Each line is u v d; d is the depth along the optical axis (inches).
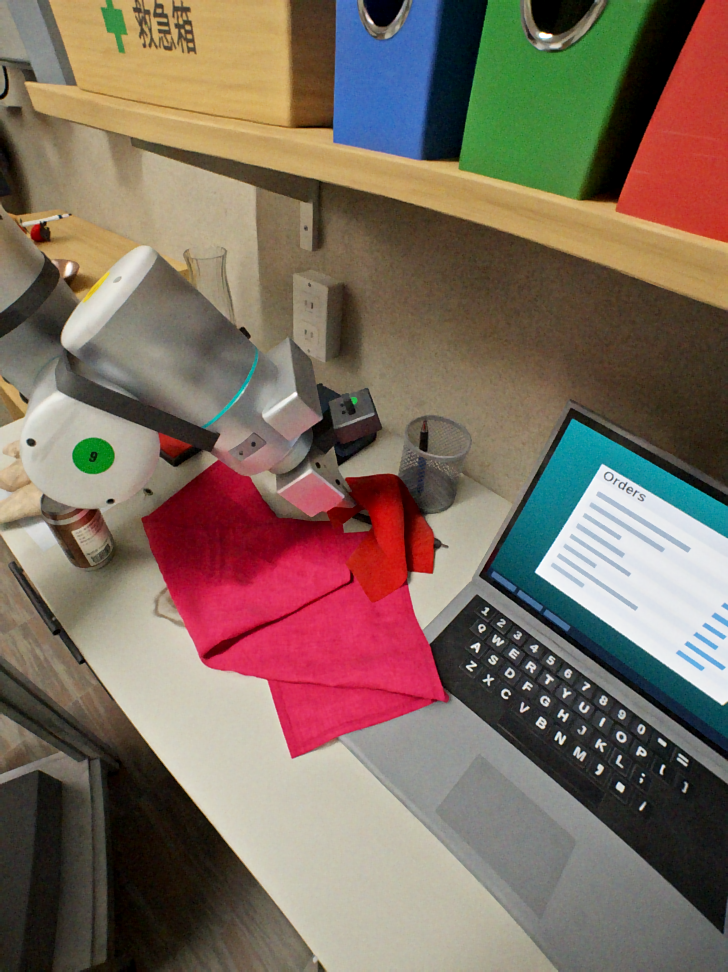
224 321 13.84
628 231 6.50
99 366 12.32
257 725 15.85
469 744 15.32
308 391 15.25
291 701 16.52
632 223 6.42
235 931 30.96
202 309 13.00
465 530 23.11
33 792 28.04
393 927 12.11
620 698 16.73
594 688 16.92
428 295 21.64
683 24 6.90
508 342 20.19
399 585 20.36
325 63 10.49
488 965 11.73
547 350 19.15
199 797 14.02
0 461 23.91
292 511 23.11
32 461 12.02
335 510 21.02
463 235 18.86
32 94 15.72
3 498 22.07
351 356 27.27
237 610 18.44
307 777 14.77
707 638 14.49
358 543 21.98
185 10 10.91
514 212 7.46
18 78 35.88
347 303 25.28
